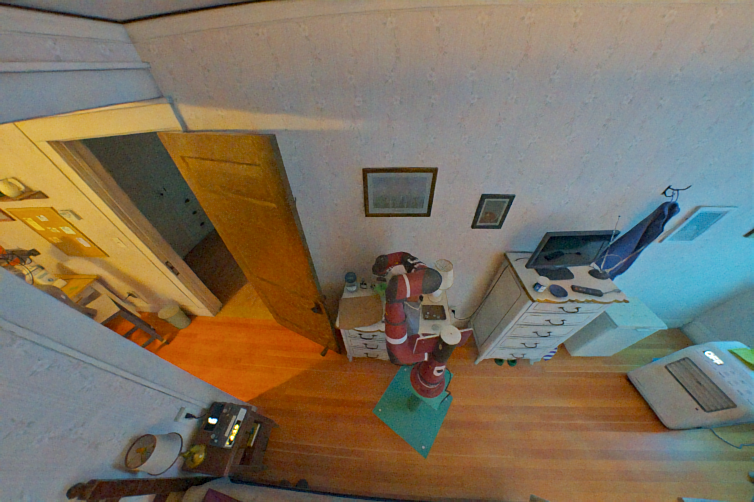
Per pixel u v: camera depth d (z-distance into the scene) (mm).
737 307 1693
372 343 1691
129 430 848
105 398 772
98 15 697
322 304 1487
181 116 1033
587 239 1127
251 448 1330
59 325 644
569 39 753
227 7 737
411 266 1062
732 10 653
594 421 1575
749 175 1018
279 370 2020
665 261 1477
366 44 816
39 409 603
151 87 912
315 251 1647
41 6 571
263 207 1048
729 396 1172
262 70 892
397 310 905
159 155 2898
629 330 1563
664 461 1366
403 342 995
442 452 1514
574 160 1056
